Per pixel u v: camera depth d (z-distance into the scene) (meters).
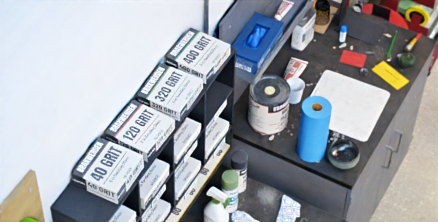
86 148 3.371
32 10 2.720
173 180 3.677
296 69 4.606
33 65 2.840
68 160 3.284
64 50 2.968
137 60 3.463
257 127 4.388
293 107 4.500
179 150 3.631
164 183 3.603
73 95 3.134
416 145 5.522
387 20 4.986
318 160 4.321
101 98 3.324
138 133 3.421
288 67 4.618
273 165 4.435
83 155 3.372
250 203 4.184
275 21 4.224
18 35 2.706
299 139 4.266
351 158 4.311
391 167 5.061
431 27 5.753
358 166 4.308
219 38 4.030
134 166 3.319
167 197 3.776
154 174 3.548
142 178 3.536
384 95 4.545
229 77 3.844
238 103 4.509
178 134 3.675
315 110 4.188
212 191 3.900
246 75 4.139
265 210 4.164
